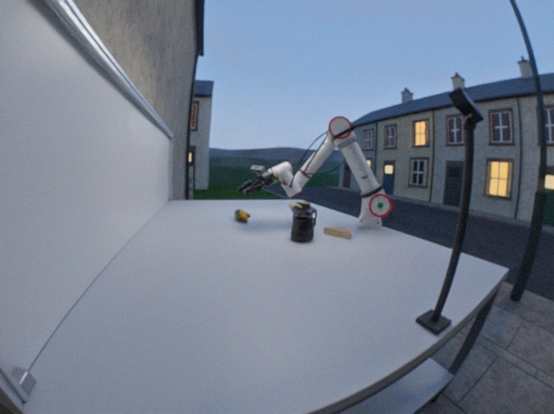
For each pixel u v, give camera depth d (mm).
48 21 149
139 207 882
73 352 192
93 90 378
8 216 156
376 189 948
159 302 389
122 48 683
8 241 152
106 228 521
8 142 148
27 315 159
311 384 226
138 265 539
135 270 507
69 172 327
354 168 986
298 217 920
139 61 926
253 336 327
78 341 218
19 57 124
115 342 248
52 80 218
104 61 362
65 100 274
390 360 253
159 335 294
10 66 113
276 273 580
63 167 303
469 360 750
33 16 113
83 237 384
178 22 1585
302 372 249
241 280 529
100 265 458
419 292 447
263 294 469
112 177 570
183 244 754
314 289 497
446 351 889
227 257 672
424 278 517
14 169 167
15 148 164
